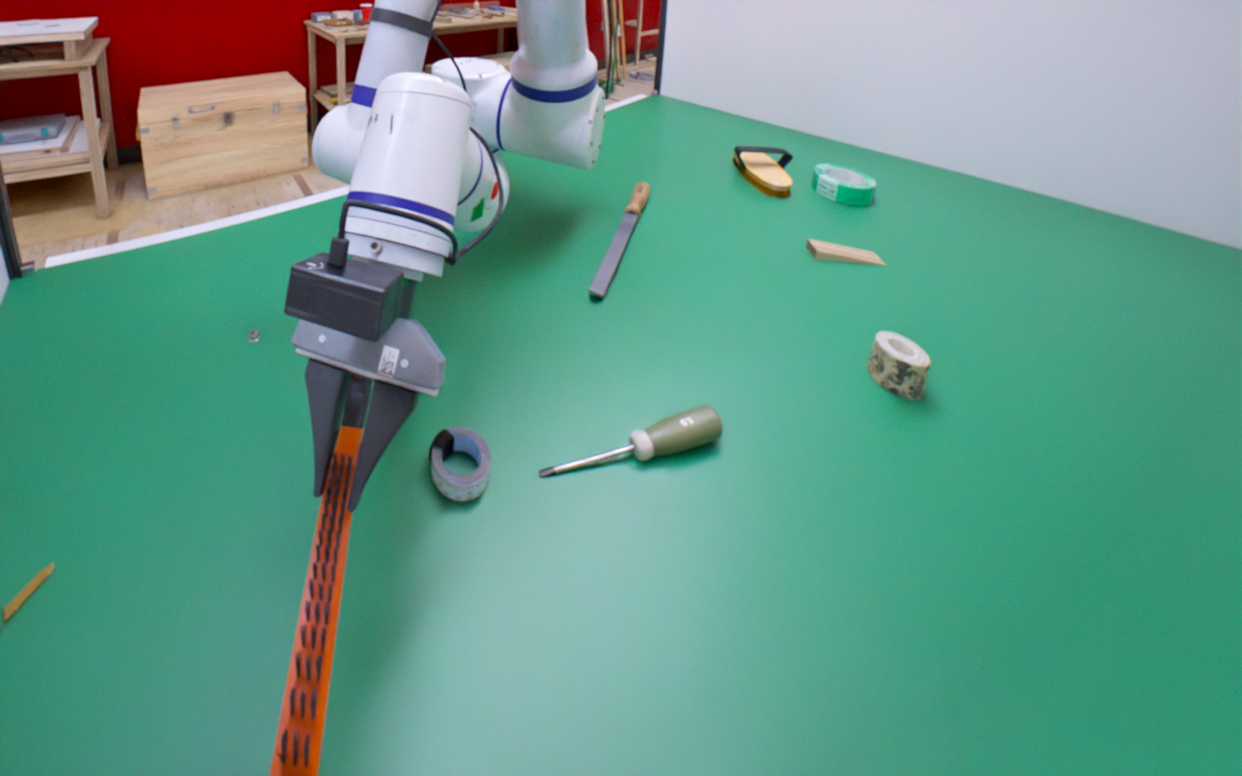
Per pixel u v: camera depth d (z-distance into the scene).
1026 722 0.244
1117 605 0.287
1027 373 0.425
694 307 0.577
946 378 0.420
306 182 2.295
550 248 0.736
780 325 0.524
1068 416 0.388
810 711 0.235
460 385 0.474
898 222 0.718
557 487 0.353
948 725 0.239
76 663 0.242
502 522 0.325
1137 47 0.682
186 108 2.097
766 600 0.269
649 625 0.259
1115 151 0.703
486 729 0.223
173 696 0.232
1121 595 0.292
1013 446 0.361
